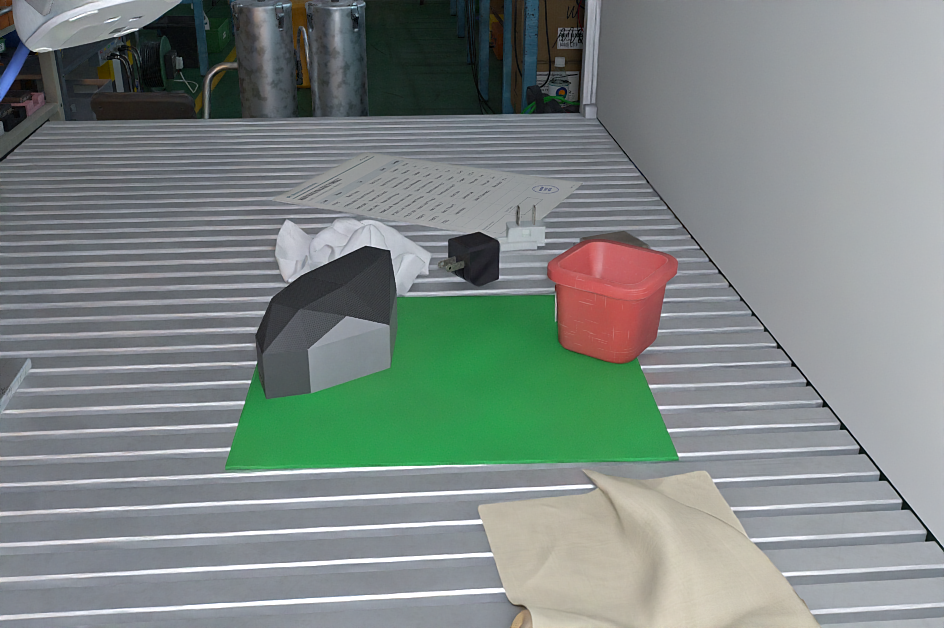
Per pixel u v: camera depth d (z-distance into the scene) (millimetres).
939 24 570
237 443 674
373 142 1349
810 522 604
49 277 934
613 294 742
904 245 616
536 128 1420
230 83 5012
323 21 2589
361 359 751
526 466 663
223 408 729
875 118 647
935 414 587
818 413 719
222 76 5156
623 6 1296
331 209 1103
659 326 846
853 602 541
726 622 512
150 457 671
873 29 645
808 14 742
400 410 714
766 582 535
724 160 933
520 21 3163
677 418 712
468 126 1426
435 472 659
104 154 1290
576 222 1073
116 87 4066
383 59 5576
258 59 2628
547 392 739
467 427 694
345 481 640
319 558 571
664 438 683
